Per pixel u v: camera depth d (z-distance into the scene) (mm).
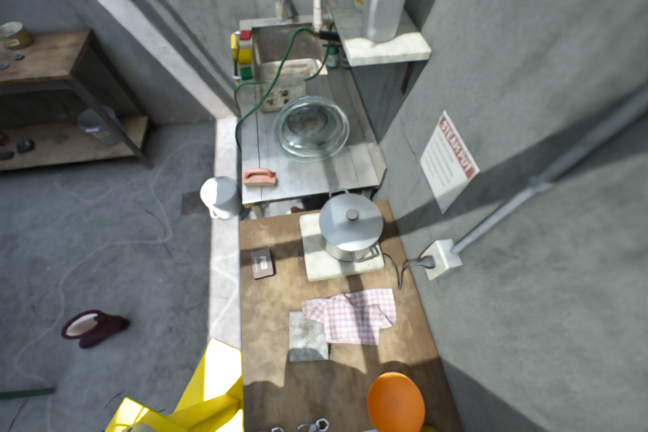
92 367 1543
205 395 1472
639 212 284
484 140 495
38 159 2086
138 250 1901
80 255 1877
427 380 786
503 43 421
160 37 1875
